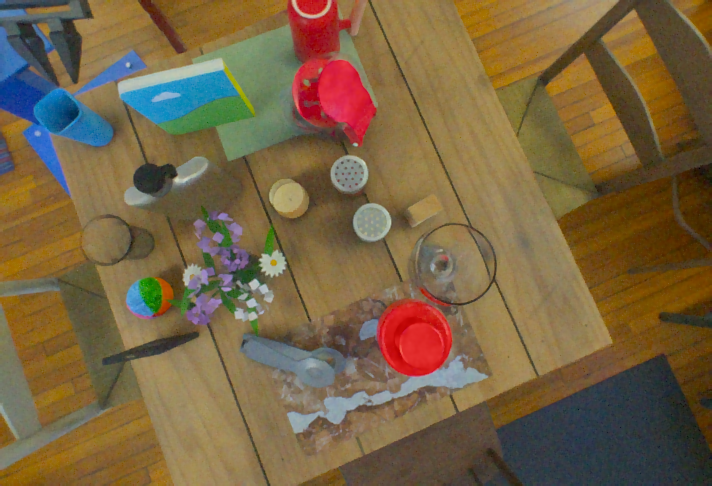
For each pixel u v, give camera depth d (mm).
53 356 1368
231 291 456
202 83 533
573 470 1331
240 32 692
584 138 1446
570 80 1467
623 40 1482
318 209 662
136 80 510
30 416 777
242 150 671
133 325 643
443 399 633
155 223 659
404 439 917
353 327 643
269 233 491
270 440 627
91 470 1333
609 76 829
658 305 1389
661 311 1387
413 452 914
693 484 1328
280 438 627
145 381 635
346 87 544
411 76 684
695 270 1401
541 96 993
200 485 620
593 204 1423
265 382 635
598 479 1329
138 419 1349
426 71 685
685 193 1427
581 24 1488
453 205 663
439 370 636
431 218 661
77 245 1405
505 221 661
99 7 1490
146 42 1478
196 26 1484
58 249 1404
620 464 1334
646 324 1383
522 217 661
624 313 1386
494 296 649
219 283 468
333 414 630
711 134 689
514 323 647
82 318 939
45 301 1386
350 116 563
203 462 623
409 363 485
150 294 587
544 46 1479
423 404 631
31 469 1333
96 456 1338
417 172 668
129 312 645
